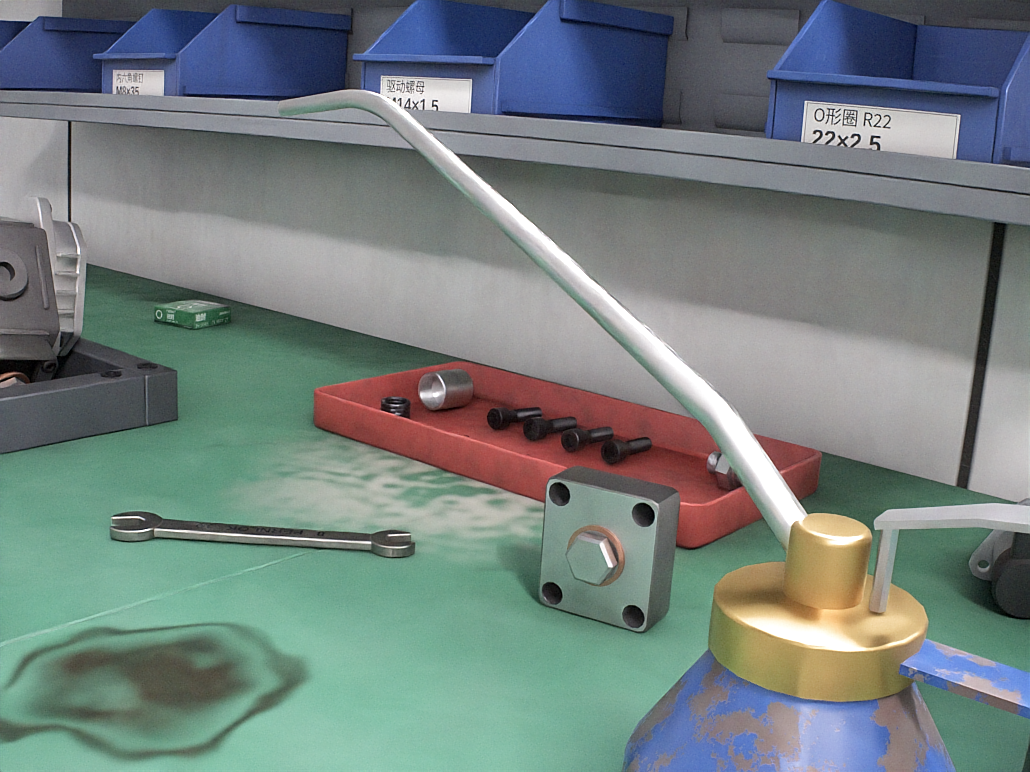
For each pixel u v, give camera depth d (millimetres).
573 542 442
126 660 391
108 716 354
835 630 241
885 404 673
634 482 448
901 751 242
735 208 719
